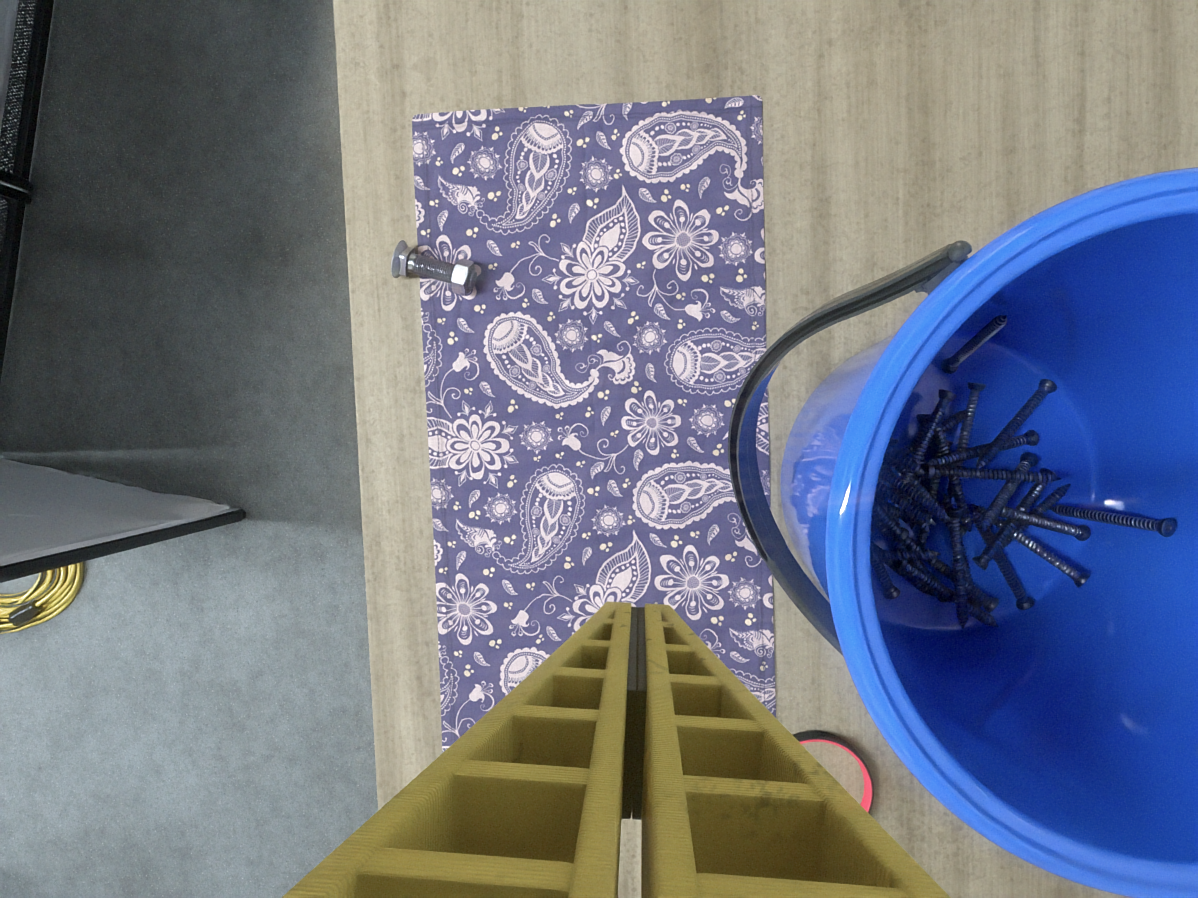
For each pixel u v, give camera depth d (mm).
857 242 534
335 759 1513
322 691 1506
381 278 560
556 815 54
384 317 561
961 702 415
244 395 1482
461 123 548
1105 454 512
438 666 574
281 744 1519
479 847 54
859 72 527
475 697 572
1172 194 269
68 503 1273
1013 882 552
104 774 1552
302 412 1476
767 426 544
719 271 540
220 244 1468
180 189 1467
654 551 556
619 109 539
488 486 562
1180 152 515
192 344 1484
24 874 1578
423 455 565
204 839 1544
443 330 558
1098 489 521
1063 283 382
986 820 285
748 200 536
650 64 537
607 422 552
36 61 1438
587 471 555
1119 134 517
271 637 1508
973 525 532
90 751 1551
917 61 523
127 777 1548
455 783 54
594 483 555
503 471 561
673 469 551
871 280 534
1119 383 467
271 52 1439
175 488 1504
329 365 1466
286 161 1449
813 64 529
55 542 1054
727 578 553
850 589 283
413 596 572
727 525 551
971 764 312
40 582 1523
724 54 533
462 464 563
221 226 1466
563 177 545
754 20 530
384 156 554
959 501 513
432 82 549
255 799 1530
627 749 78
